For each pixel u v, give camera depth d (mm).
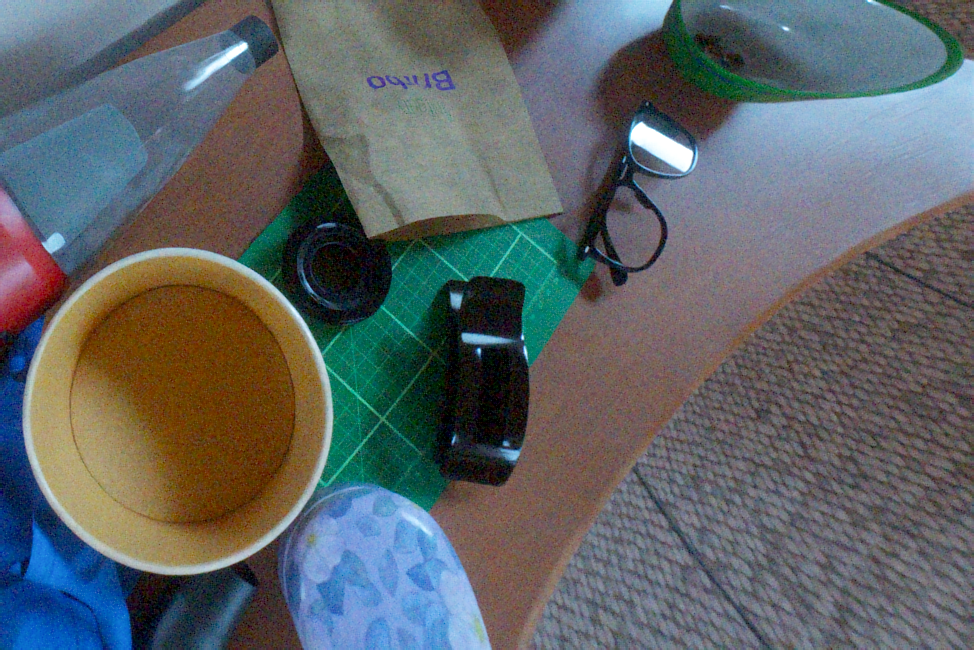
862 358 1042
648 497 943
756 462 972
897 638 923
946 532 968
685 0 443
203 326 367
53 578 267
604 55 451
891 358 1046
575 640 881
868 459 989
